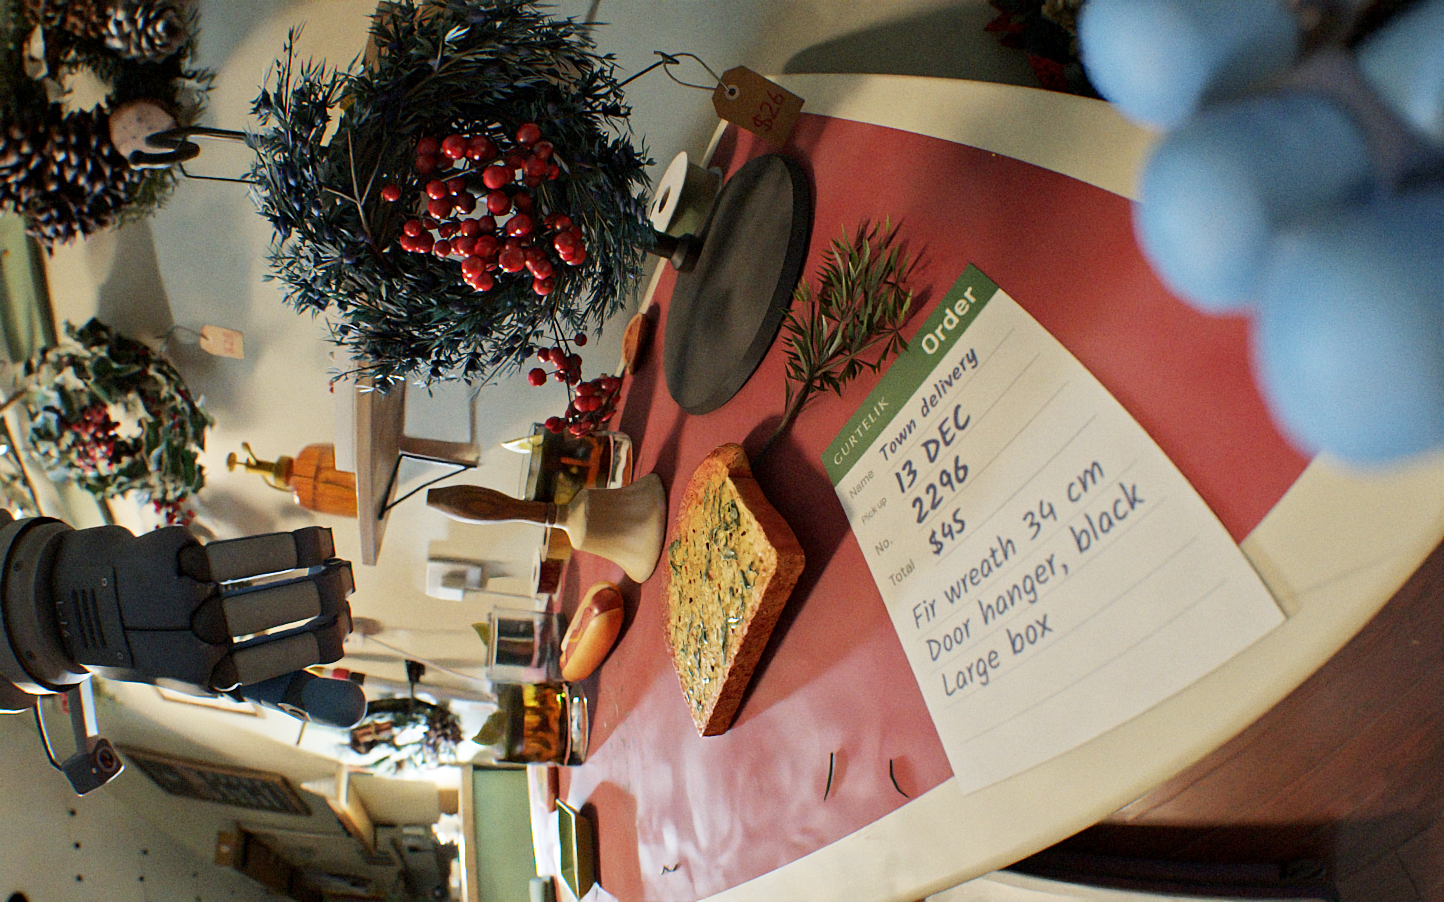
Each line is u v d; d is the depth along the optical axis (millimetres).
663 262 465
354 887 1785
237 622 110
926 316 165
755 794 205
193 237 305
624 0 324
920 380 164
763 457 234
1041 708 108
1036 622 115
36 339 243
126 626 88
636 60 364
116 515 424
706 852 231
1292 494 67
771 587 188
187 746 813
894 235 185
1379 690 307
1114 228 106
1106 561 102
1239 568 75
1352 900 241
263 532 544
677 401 334
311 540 137
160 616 93
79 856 626
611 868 351
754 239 265
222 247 326
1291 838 347
